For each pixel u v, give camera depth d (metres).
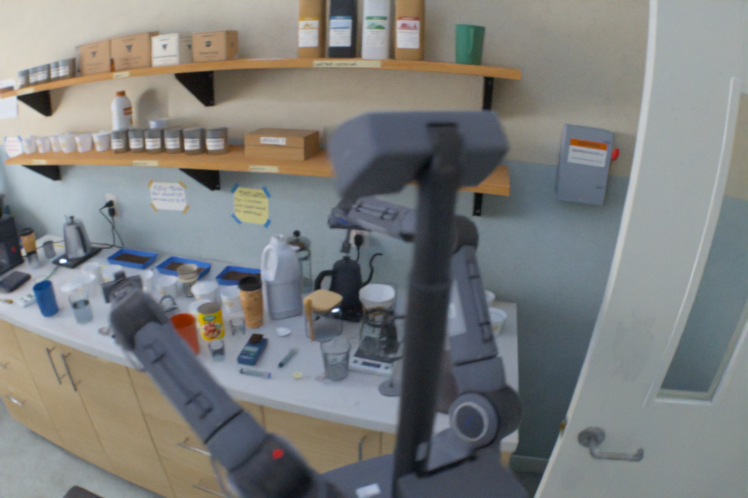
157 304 0.734
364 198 1.063
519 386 1.835
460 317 0.824
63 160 1.604
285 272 1.477
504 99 1.397
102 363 1.401
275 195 1.737
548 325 1.689
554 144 1.415
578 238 1.524
